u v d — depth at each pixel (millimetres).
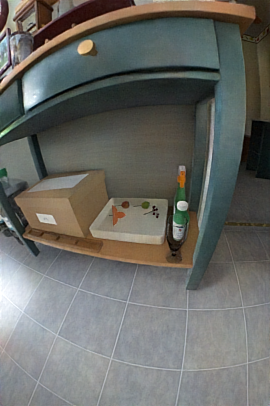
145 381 217
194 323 376
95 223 562
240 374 174
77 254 673
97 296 485
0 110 187
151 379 223
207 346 297
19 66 115
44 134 600
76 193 460
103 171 643
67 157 667
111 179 703
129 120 521
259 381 127
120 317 415
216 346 289
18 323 314
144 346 325
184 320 391
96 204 614
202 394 153
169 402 147
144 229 557
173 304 448
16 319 326
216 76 138
